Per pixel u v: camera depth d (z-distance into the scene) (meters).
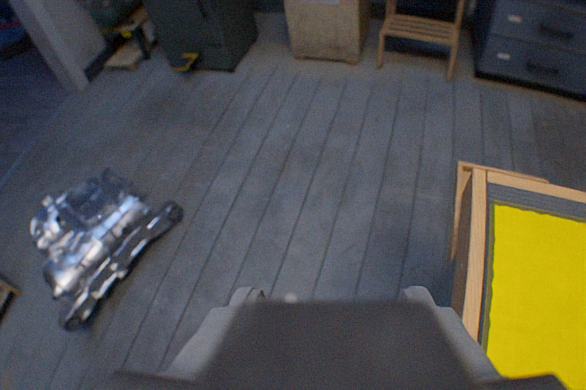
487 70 1.553
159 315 1.208
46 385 1.085
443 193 1.338
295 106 1.723
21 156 1.862
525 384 0.056
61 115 2.028
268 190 1.456
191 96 1.891
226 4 1.694
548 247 0.253
